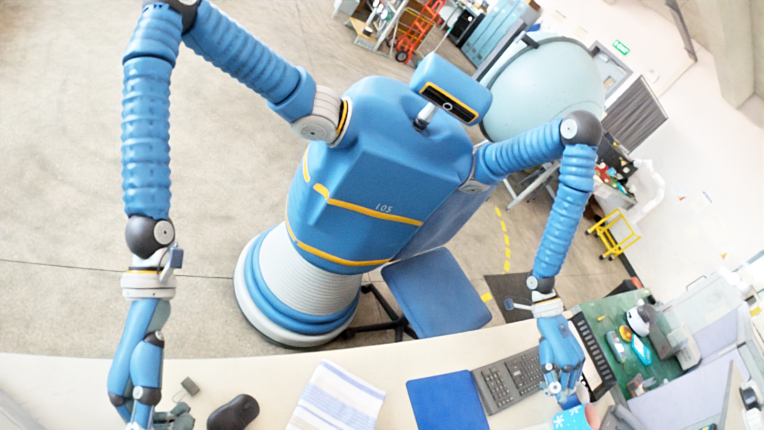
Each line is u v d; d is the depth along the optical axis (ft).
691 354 5.944
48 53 4.930
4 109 3.807
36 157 3.871
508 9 21.485
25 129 3.936
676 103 14.019
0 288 2.731
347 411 2.167
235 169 6.194
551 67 6.577
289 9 12.640
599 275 12.923
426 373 2.770
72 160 4.267
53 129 4.288
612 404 3.804
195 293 4.403
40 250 3.314
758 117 10.735
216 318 4.370
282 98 2.476
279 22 11.326
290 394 2.079
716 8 6.621
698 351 6.300
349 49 13.009
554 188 16.261
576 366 2.576
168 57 1.552
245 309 4.442
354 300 4.928
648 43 15.141
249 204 5.901
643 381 4.579
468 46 24.384
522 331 3.824
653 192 14.884
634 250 15.418
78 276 3.500
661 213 14.470
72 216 3.849
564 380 2.556
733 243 11.521
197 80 7.076
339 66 11.469
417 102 3.379
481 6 24.196
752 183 10.980
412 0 14.961
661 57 14.587
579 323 4.895
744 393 2.245
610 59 17.355
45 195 3.713
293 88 2.465
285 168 6.964
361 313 5.805
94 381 1.436
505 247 9.880
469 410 2.724
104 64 5.709
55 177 3.946
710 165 12.621
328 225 3.552
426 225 4.332
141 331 1.317
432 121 3.418
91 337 3.216
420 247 4.777
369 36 13.936
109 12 6.689
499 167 3.357
